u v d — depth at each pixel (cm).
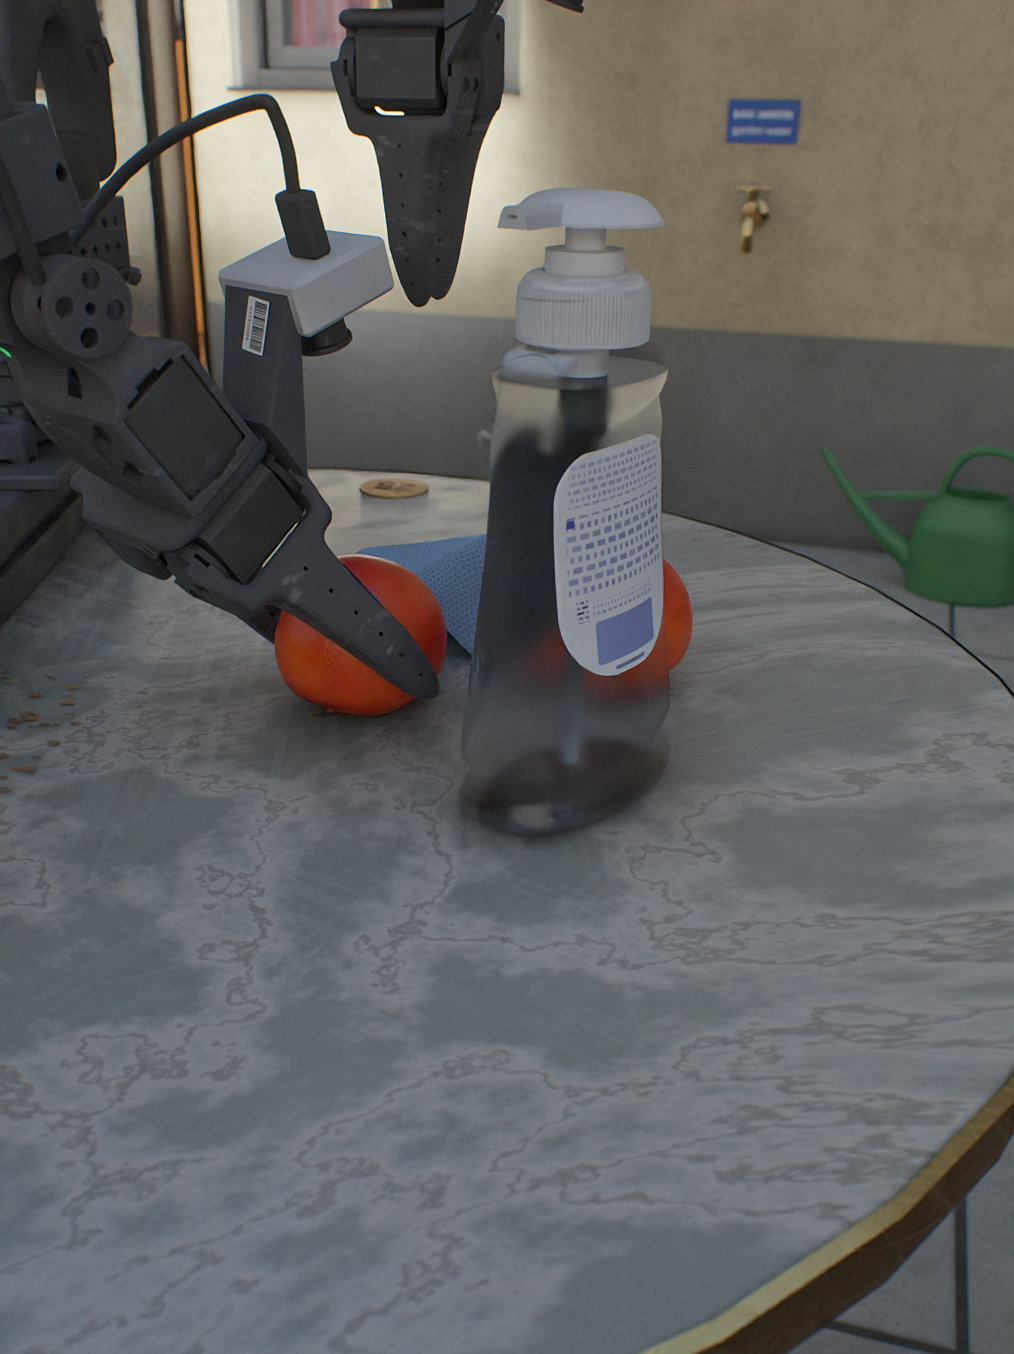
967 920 34.4
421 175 47.2
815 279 274.7
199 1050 29.4
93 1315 23.1
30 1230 24.8
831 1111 27.9
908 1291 113.0
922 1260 116.0
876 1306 111.6
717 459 294.2
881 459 284.1
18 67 50.1
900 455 282.7
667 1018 30.6
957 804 39.9
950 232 264.2
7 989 31.3
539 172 282.4
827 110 262.3
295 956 32.6
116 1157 26.5
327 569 40.2
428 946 33.1
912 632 52.5
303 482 40.0
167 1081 28.5
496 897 35.1
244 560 39.5
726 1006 31.1
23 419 57.7
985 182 259.1
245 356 38.4
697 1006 31.0
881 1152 26.9
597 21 268.2
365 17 45.4
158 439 35.6
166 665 48.8
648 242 281.4
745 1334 23.4
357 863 36.6
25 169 31.8
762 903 35.0
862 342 276.4
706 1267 24.2
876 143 262.0
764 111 265.3
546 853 37.1
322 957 32.6
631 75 270.1
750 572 58.8
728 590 56.6
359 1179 26.0
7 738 43.2
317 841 37.6
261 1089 28.3
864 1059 29.4
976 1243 117.9
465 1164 26.4
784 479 291.7
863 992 31.6
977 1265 115.7
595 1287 23.8
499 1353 22.5
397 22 45.2
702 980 31.9
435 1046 29.7
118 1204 25.4
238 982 31.7
